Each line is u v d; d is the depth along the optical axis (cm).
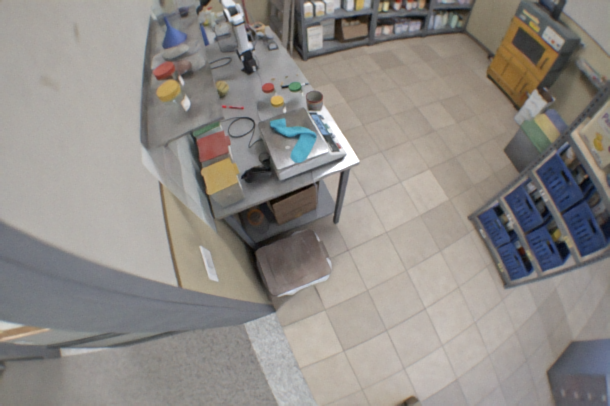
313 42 272.4
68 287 21.2
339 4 246.4
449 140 231.5
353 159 120.4
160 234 56.1
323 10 237.8
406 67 280.9
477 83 270.1
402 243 191.0
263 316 168.3
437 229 193.9
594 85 156.2
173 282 52.5
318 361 156.6
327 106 254.3
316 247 152.7
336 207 171.7
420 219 198.6
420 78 271.8
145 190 56.1
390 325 164.7
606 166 75.1
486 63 291.1
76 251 25.9
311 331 166.4
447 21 315.8
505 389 126.9
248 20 257.0
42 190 22.2
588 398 66.8
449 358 148.3
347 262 187.3
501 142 229.2
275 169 112.0
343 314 170.7
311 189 151.9
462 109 249.7
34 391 117.1
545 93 202.9
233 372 153.5
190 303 54.8
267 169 115.7
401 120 243.5
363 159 225.2
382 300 173.3
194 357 157.9
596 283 148.2
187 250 69.4
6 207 15.2
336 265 186.8
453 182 211.4
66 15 29.9
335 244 193.8
